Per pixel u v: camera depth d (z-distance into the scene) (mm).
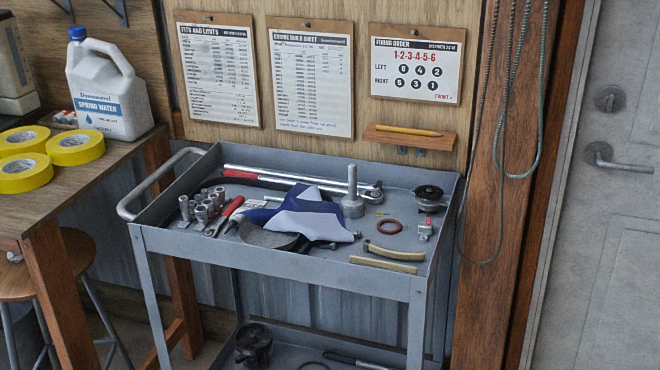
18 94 1765
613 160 1459
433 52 1455
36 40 1849
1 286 1632
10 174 1501
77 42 1661
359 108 1603
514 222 1478
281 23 1547
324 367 2014
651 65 1327
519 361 1801
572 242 1600
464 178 1622
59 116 1832
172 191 1578
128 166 2051
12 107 1783
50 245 1442
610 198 1508
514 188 1434
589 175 1497
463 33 1411
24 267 1701
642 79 1350
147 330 2356
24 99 1788
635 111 1388
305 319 2133
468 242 1548
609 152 1445
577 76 1351
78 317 1575
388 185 1665
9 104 1781
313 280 1322
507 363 1816
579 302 1682
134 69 1667
